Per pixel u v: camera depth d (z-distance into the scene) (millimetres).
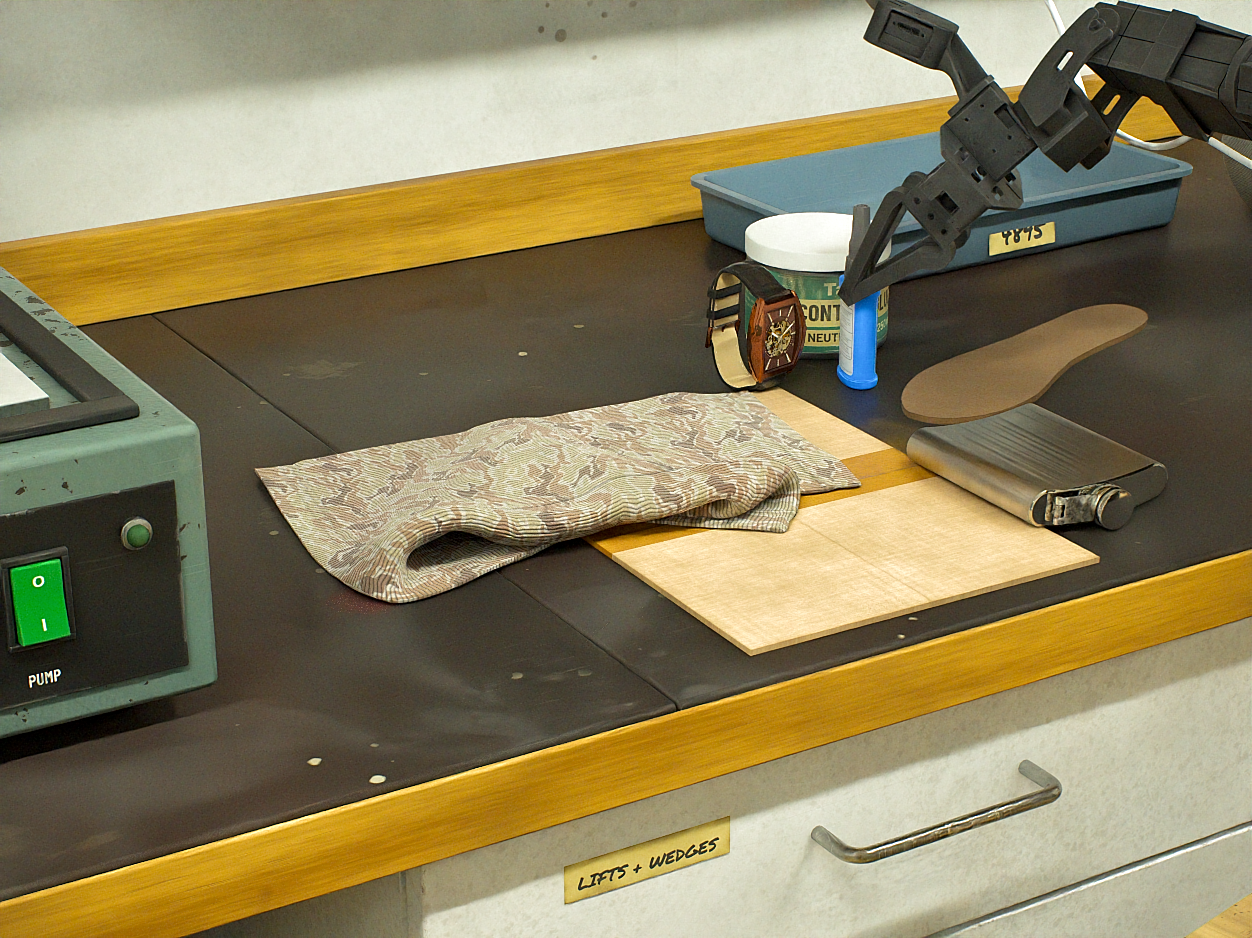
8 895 980
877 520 1312
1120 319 1620
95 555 1057
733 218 1766
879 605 1214
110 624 1071
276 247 1685
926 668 1194
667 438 1416
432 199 1735
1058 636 1234
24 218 1624
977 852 1276
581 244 1798
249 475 1386
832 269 1538
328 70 1703
